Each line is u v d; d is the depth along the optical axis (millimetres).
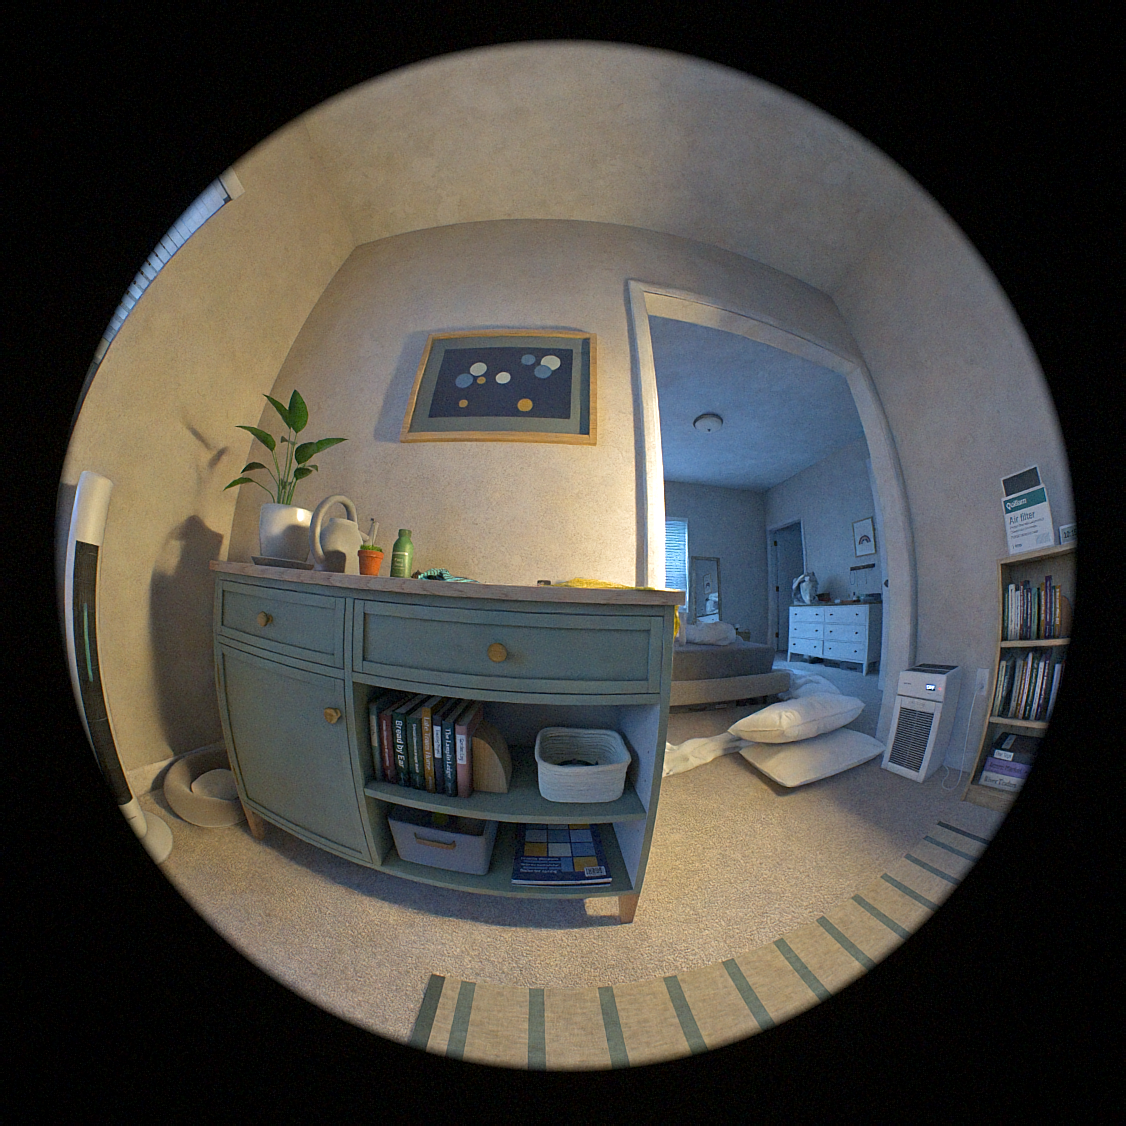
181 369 416
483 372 944
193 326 386
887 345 923
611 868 516
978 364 380
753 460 3883
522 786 569
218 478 738
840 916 215
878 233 556
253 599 492
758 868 523
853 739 929
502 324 995
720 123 382
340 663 483
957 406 590
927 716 633
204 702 612
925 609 882
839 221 651
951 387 593
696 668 2031
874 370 1079
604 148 675
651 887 543
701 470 4419
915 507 961
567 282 1046
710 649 2097
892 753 745
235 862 245
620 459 935
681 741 1553
